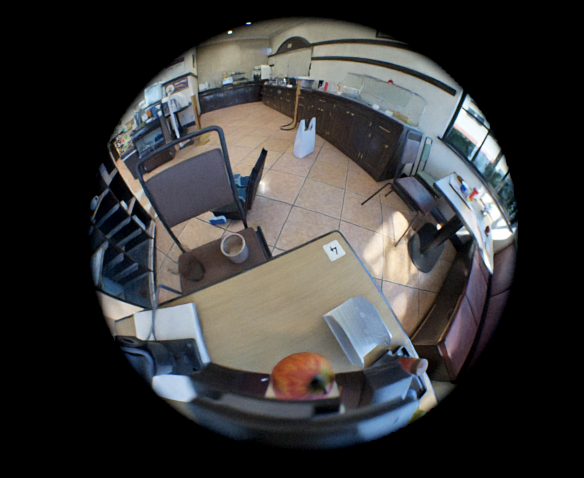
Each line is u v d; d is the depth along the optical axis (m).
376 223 1.350
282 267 0.291
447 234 0.867
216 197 0.477
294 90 2.165
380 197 1.582
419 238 1.300
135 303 0.456
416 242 1.264
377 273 1.074
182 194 0.395
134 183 1.356
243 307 0.240
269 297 0.257
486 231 0.530
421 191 1.013
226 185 0.472
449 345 0.389
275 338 0.218
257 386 0.071
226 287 0.254
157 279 0.796
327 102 1.698
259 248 0.584
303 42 1.533
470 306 0.513
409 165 1.670
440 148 1.115
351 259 0.317
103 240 0.286
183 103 1.504
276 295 0.261
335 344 0.221
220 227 1.135
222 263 0.523
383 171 1.553
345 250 0.327
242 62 2.691
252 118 2.756
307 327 0.235
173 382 0.105
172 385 0.100
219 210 1.076
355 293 0.277
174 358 0.136
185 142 1.915
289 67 2.523
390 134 1.204
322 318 0.246
